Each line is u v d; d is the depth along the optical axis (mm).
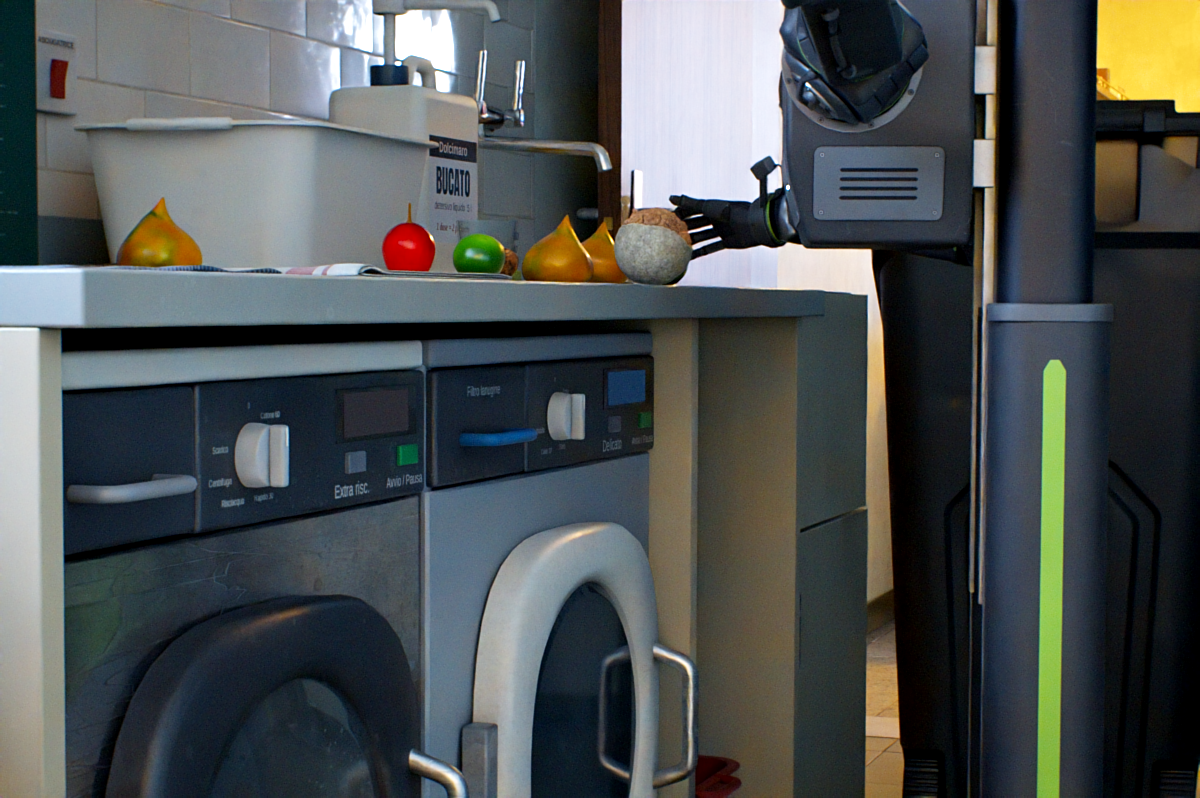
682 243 2295
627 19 3739
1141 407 3635
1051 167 2041
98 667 1468
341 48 3097
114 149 2333
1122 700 3656
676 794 2545
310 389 1727
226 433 1607
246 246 2309
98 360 1452
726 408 2974
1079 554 2047
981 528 2112
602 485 2373
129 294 1355
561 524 2261
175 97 2688
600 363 2341
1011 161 2049
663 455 2528
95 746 1467
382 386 1845
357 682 1736
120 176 2336
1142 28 10098
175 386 1556
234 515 1620
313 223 2323
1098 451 2047
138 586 1512
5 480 1332
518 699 2046
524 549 2122
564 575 2145
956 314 3689
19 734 1338
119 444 1474
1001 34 2056
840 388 3384
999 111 2063
